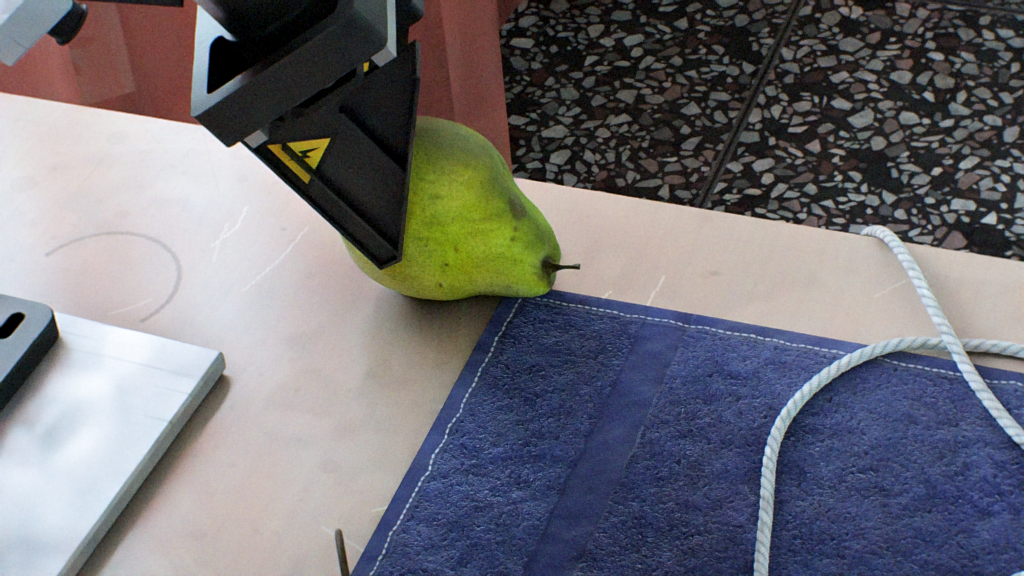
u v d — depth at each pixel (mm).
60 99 1438
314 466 931
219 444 944
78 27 910
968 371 930
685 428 925
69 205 1060
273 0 881
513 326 974
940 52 2352
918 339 946
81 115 1108
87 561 904
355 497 917
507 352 963
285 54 870
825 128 2281
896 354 946
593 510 897
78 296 1015
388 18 882
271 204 1050
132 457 928
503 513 900
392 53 870
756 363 948
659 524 890
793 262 997
